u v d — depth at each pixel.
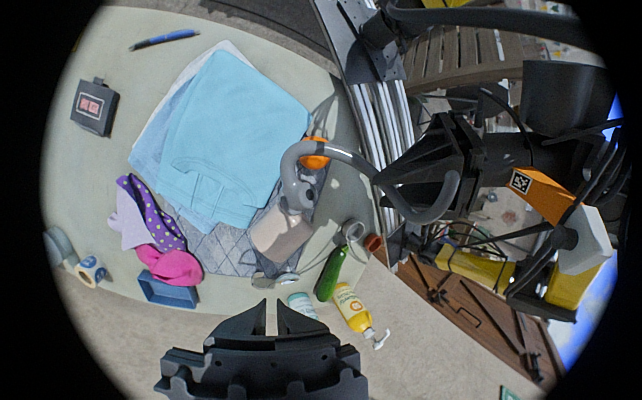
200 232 0.181
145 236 0.111
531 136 0.053
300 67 0.195
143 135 0.093
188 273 0.163
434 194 0.124
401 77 0.259
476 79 0.418
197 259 0.183
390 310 0.480
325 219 0.303
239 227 0.202
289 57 0.180
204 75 0.105
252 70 0.136
